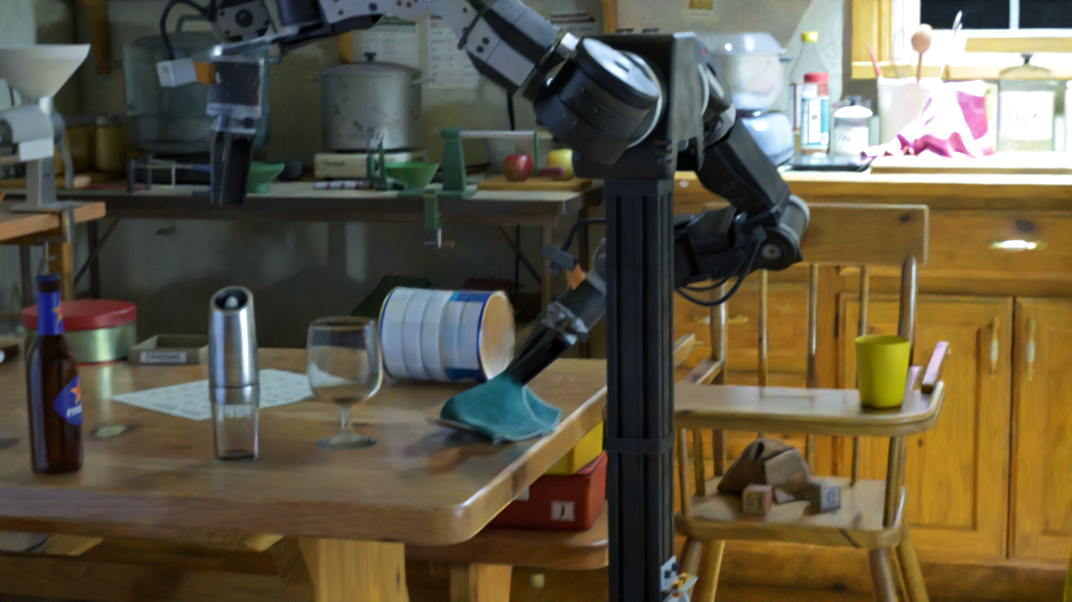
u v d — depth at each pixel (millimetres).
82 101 5144
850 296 4057
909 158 4160
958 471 4054
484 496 2125
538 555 3026
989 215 3955
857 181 4009
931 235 3988
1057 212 3921
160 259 5153
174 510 2134
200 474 2217
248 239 5077
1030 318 3957
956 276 3995
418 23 4868
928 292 4027
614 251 2140
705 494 2857
